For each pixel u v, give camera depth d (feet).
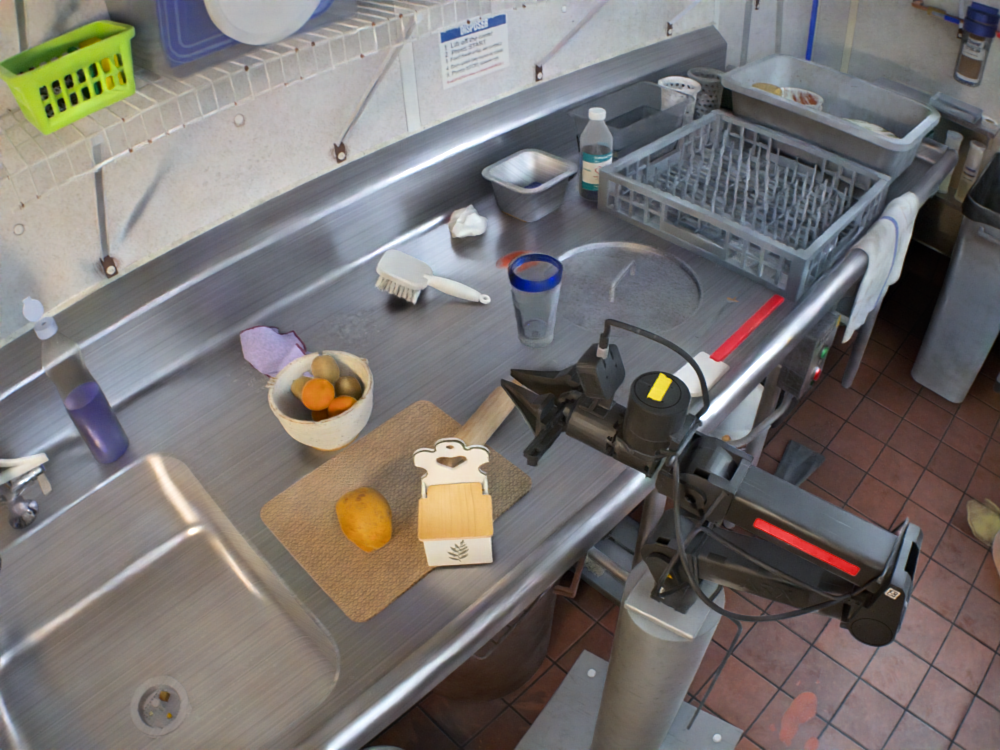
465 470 3.056
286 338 4.263
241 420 3.802
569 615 5.934
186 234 3.997
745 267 4.541
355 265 4.786
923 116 5.472
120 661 3.469
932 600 5.685
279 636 3.606
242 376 4.060
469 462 3.021
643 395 2.349
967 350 6.929
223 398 3.933
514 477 3.436
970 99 7.359
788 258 4.211
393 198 4.761
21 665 3.391
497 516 3.278
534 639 4.939
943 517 6.329
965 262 6.420
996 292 6.291
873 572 2.131
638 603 2.989
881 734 4.856
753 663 5.474
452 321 4.330
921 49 7.506
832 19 8.208
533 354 4.085
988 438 7.012
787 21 7.898
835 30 8.270
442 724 5.264
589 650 5.684
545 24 5.201
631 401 2.360
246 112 3.882
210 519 4.024
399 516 3.296
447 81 4.818
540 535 3.206
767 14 7.476
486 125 5.128
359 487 3.427
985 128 7.066
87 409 3.331
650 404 2.321
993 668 5.095
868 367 7.941
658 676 3.154
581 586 6.133
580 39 5.558
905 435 7.145
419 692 2.529
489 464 3.501
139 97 3.357
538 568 2.838
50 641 3.520
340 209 4.487
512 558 3.124
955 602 5.632
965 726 4.767
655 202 5.268
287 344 4.195
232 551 3.959
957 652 5.270
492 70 5.057
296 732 2.552
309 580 3.070
